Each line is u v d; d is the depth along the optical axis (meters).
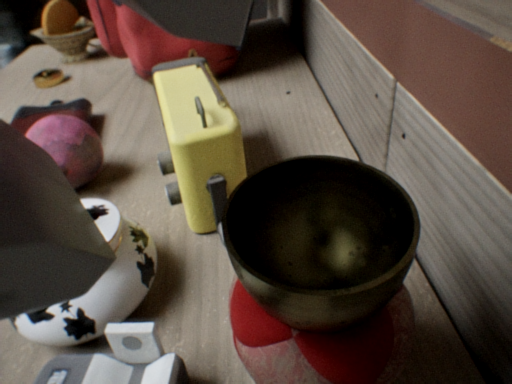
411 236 0.167
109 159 0.458
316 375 0.166
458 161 0.240
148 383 0.213
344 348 0.169
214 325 0.269
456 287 0.262
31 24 1.860
